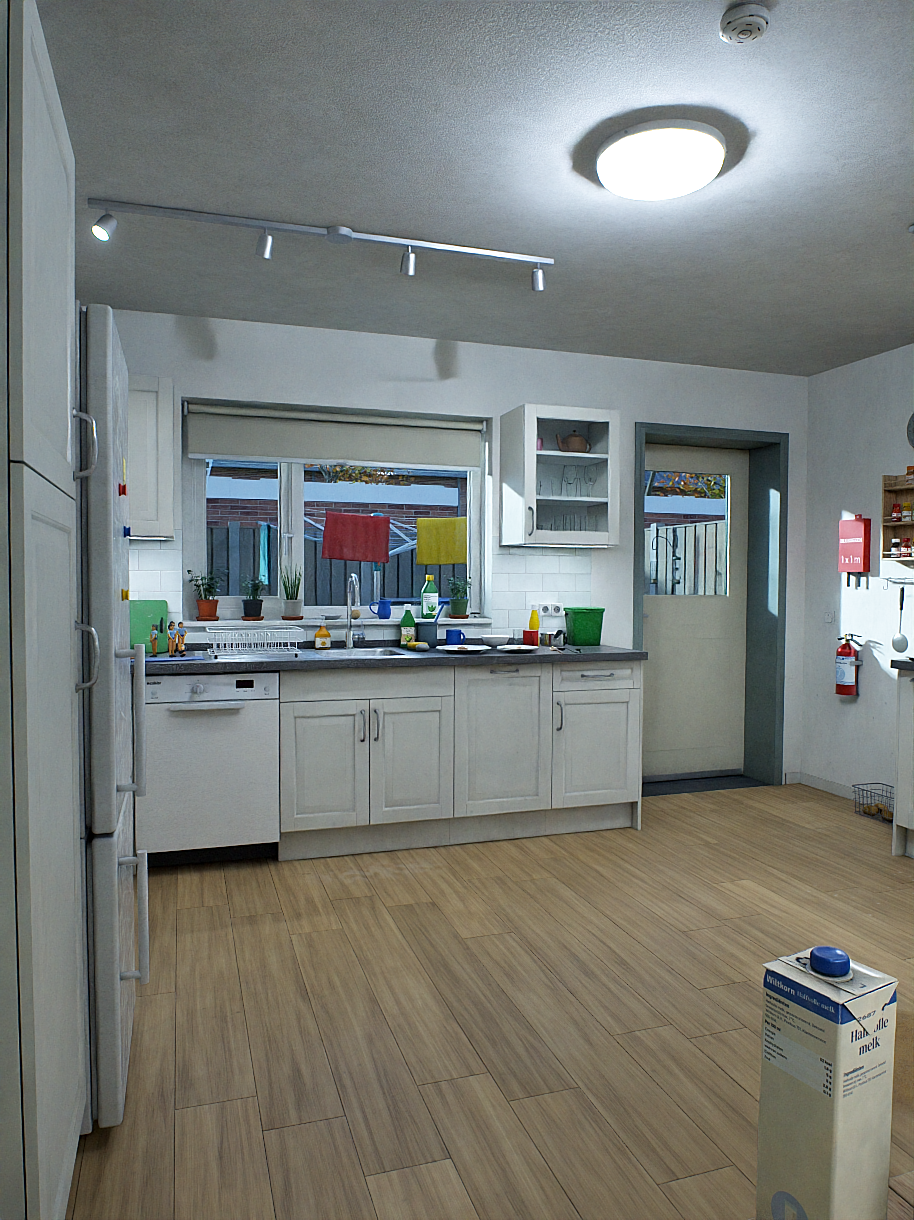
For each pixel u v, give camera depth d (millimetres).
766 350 4581
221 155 2492
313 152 2476
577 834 4171
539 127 2333
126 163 2537
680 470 5223
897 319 4009
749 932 3000
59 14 1852
